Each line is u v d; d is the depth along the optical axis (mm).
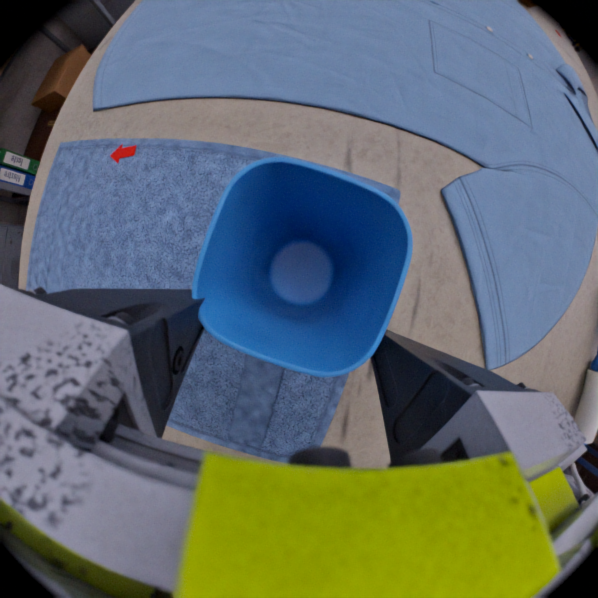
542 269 173
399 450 61
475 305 180
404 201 171
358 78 154
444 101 155
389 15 139
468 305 180
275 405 184
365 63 152
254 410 185
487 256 171
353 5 138
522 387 54
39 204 167
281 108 162
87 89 151
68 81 579
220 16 140
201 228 169
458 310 181
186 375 182
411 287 179
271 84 156
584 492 78
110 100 153
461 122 158
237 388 183
